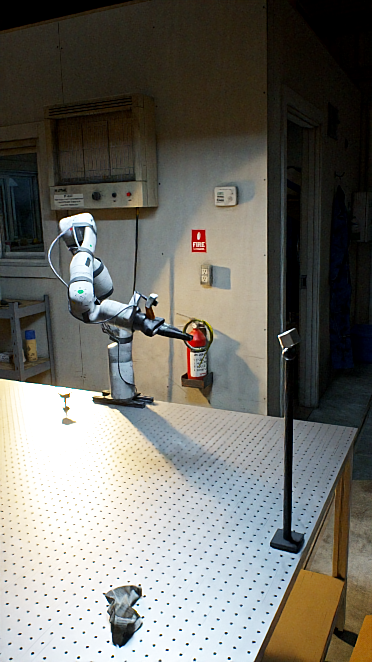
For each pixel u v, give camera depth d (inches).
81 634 37.20
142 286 125.04
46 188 129.98
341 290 175.66
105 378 134.99
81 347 136.18
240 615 38.55
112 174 114.40
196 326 117.29
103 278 74.03
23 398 86.56
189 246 117.97
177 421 75.12
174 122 113.55
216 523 50.21
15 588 42.06
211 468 61.05
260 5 101.45
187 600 40.25
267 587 41.37
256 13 102.06
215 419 75.41
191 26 107.82
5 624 38.28
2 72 129.33
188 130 112.62
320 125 146.66
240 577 42.62
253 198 109.78
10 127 130.81
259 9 101.68
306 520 50.18
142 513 52.28
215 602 39.94
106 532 49.30
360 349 207.58
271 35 104.65
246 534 48.33
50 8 232.51
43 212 132.43
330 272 170.70
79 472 61.19
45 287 137.13
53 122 117.48
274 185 112.42
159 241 120.80
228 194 110.36
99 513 52.50
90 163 116.12
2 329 146.37
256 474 59.32
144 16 111.51
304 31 126.66
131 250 124.31
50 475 60.52
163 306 123.78
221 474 59.58
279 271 119.83
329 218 166.25
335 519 72.43
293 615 67.37
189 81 110.35
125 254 125.20
